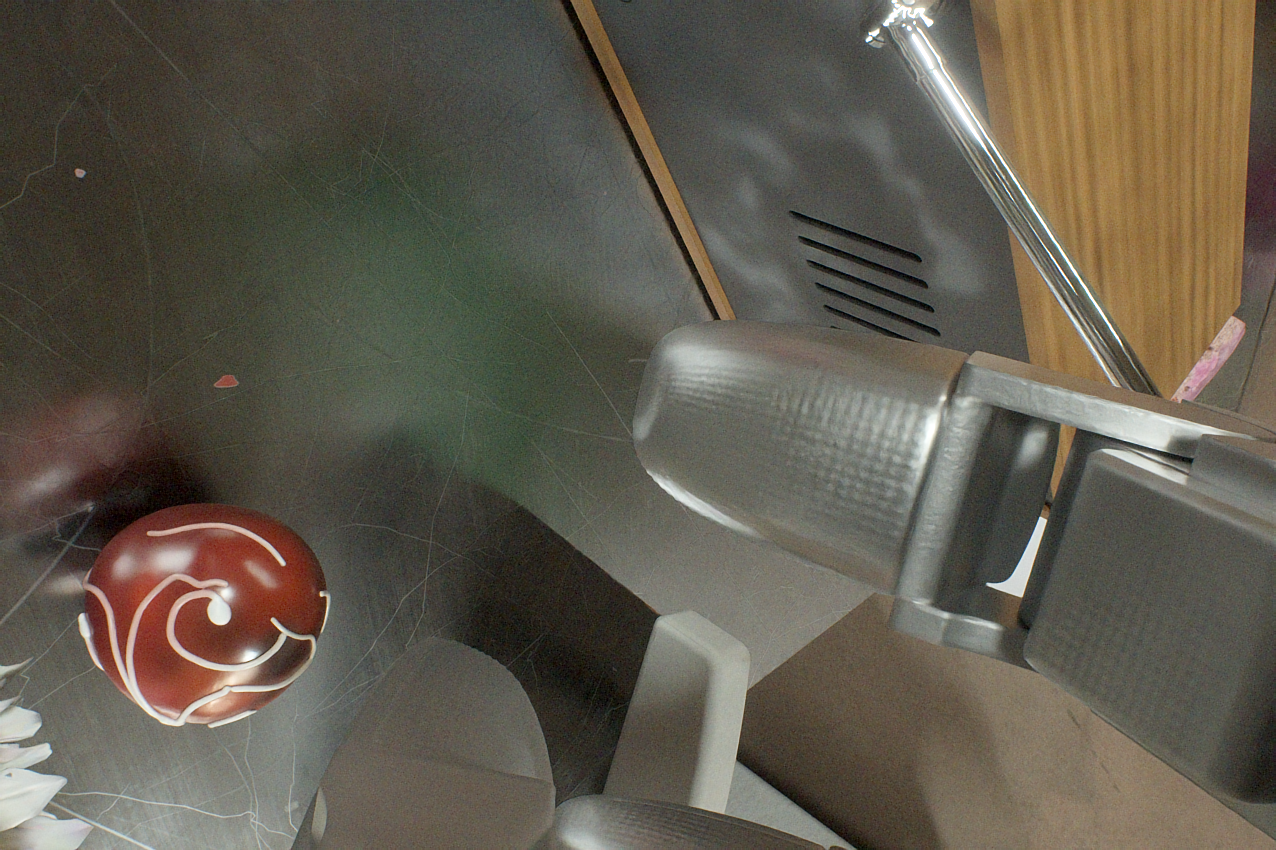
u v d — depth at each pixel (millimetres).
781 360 111
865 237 282
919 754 991
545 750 89
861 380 108
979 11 195
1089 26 216
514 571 344
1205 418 104
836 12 223
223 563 226
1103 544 94
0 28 201
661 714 298
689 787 293
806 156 268
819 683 1053
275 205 250
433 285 288
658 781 299
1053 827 909
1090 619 94
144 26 217
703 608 435
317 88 246
